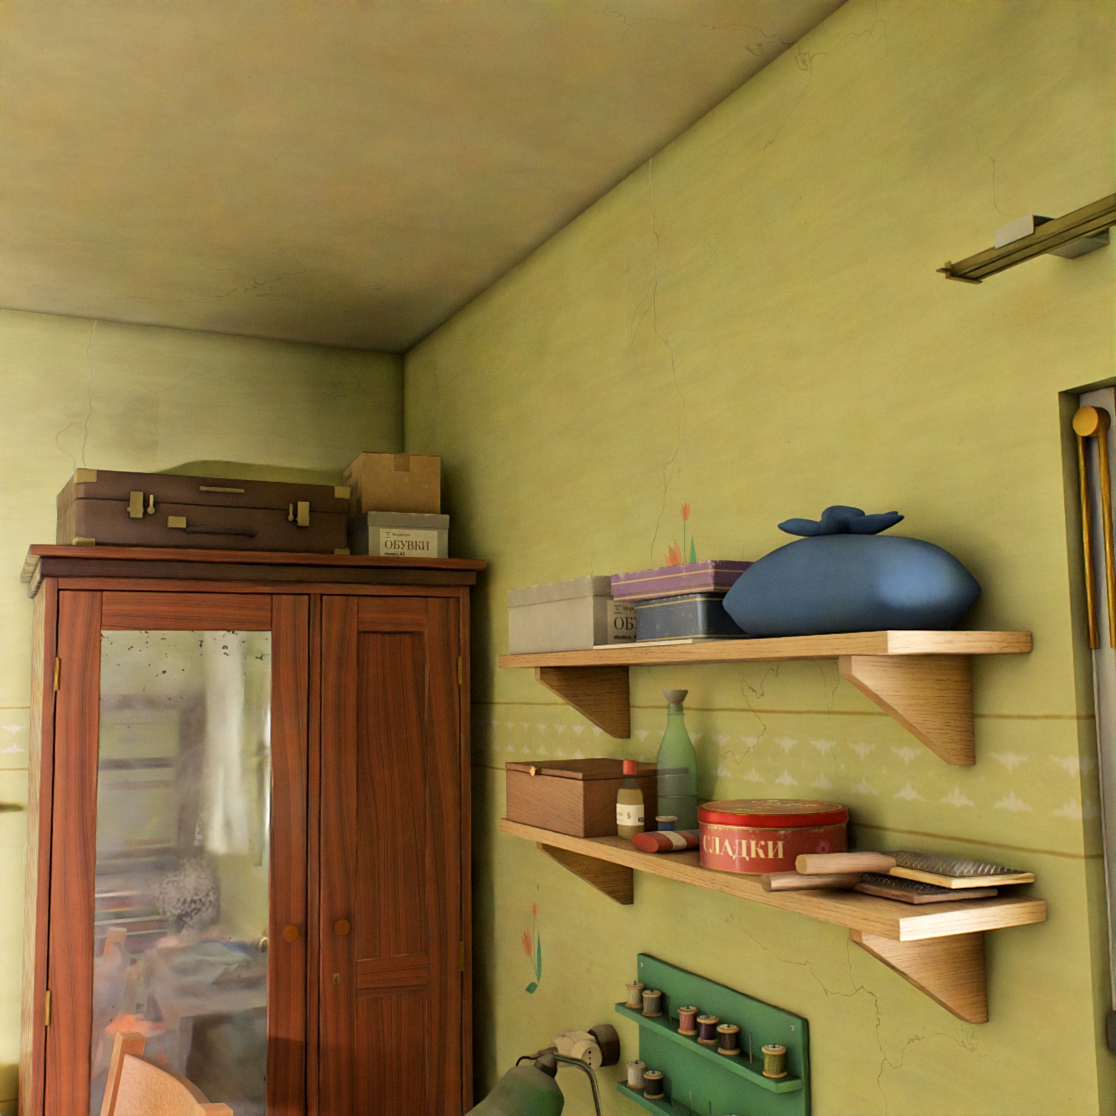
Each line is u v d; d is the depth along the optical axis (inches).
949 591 49.48
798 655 50.89
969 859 52.09
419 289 105.59
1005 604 50.69
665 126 75.11
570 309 90.12
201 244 94.08
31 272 99.88
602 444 84.70
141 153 77.87
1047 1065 47.97
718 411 71.26
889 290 57.91
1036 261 49.75
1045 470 48.99
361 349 124.31
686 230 75.23
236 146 77.05
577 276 89.21
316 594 94.94
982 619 51.84
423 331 118.24
